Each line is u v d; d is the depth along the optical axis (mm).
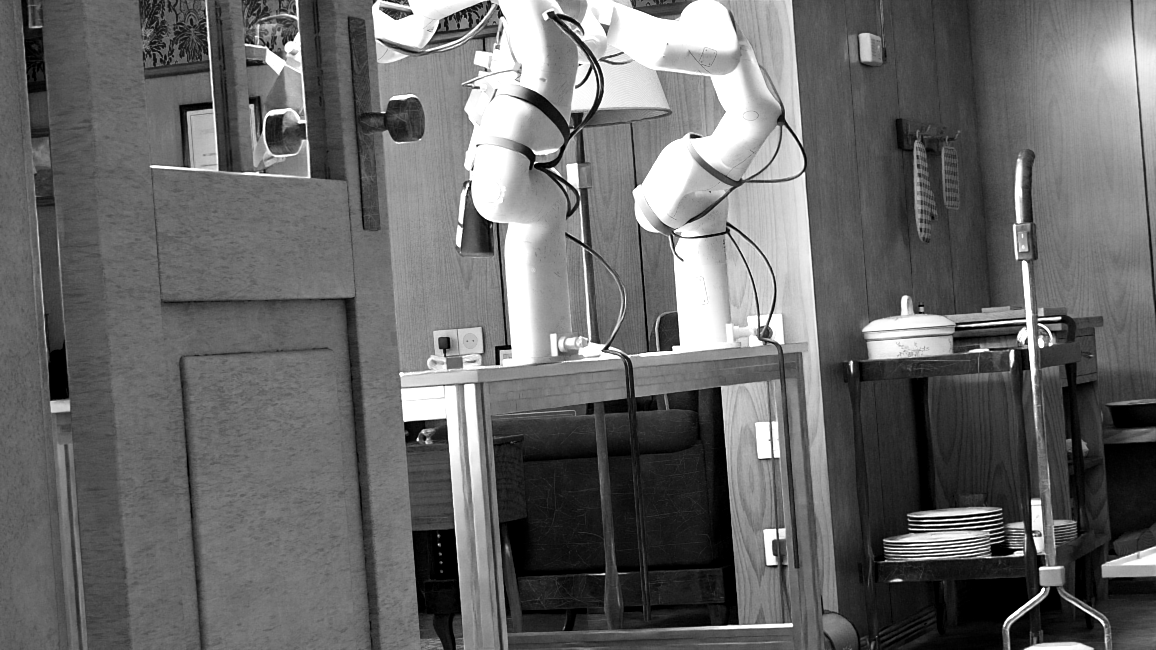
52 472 2273
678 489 6443
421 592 8623
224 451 2461
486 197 4090
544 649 5420
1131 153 7870
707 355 4692
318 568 2621
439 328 8666
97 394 2281
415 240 8691
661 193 4817
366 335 2750
